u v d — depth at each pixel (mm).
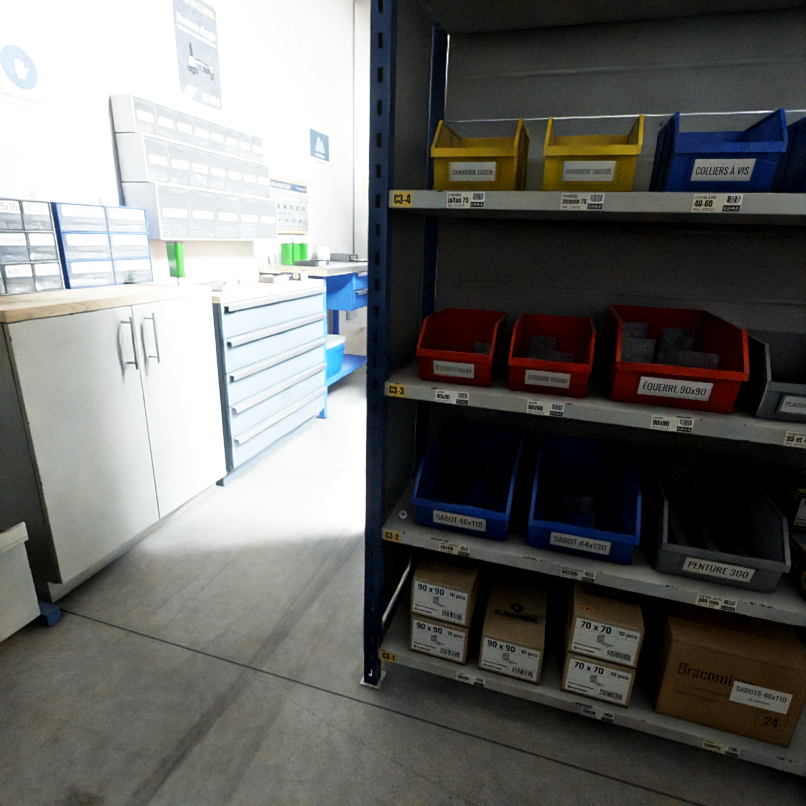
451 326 1207
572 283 1243
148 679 1283
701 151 775
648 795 1052
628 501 1109
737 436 864
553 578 1493
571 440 1312
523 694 1155
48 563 1474
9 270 1475
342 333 4191
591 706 1111
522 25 1093
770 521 995
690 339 1131
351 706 1228
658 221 1103
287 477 2366
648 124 1104
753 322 1153
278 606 1548
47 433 1382
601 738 1170
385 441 1094
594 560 1048
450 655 1205
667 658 1057
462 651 1191
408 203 915
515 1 984
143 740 1130
